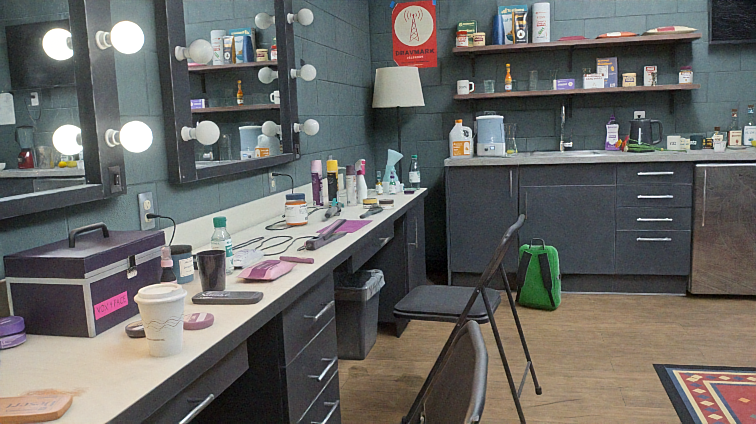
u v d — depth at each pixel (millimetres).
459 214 4083
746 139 4024
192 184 2155
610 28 4220
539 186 3933
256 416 1647
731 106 4112
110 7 1721
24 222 1420
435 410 1175
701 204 3682
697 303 3709
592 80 4068
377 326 3562
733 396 2467
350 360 3066
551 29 4312
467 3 4420
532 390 2636
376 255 3308
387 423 2403
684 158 3665
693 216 3716
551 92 4131
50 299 1247
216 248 1712
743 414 2314
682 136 4215
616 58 4106
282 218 2767
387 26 4581
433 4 4476
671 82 4180
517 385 2693
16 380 1034
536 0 4306
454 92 4539
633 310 3638
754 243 3643
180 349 1145
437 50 4521
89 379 1030
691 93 4160
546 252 3653
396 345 3246
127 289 1354
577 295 3996
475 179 4023
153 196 1926
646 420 2325
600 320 3490
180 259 1641
